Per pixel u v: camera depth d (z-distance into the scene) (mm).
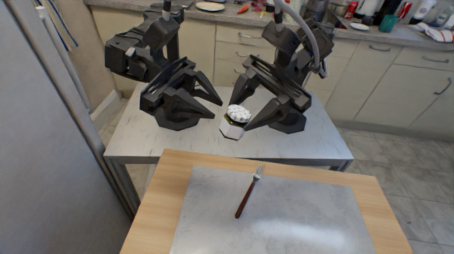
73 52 1385
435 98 1661
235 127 367
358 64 1535
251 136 882
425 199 1543
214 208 590
